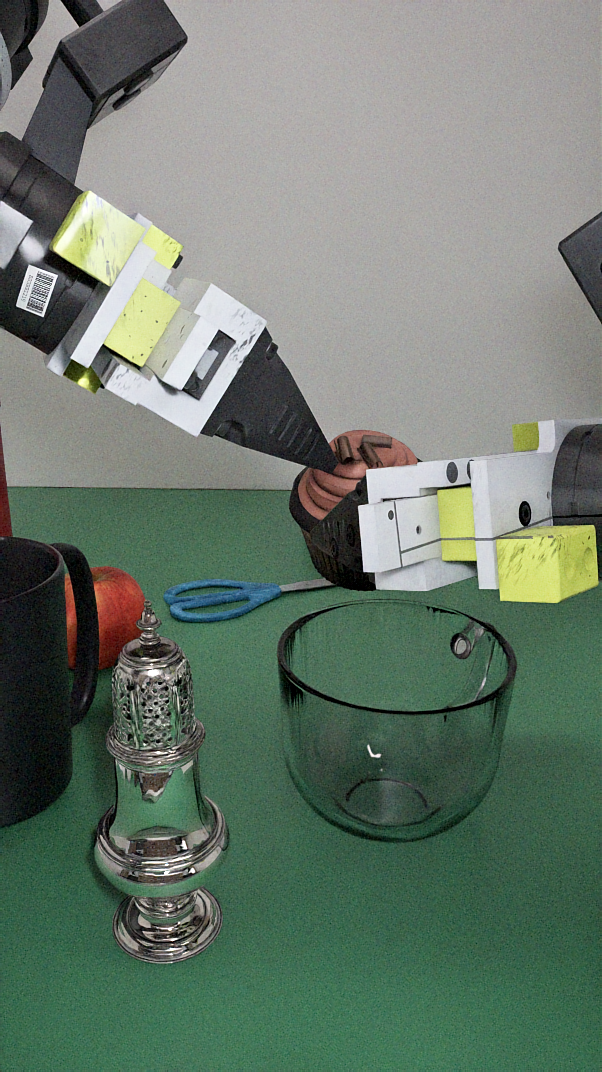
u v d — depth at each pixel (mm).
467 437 872
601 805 424
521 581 263
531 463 285
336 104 765
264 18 740
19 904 360
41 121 291
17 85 763
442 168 782
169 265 309
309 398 861
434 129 770
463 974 328
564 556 258
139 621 304
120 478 895
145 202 798
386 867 384
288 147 778
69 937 344
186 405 253
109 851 320
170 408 252
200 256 814
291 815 417
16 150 280
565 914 357
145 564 708
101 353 280
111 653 530
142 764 303
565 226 797
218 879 376
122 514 821
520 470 279
